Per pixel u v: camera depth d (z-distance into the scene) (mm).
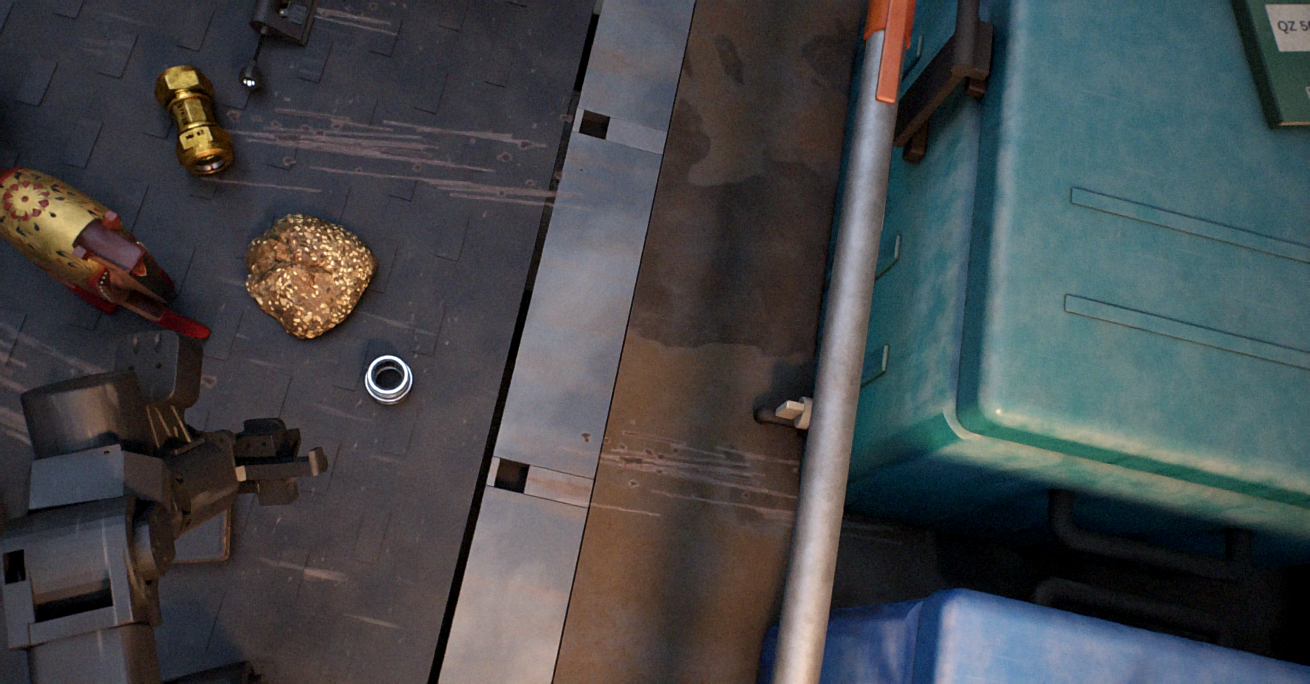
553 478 1005
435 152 1077
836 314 763
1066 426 686
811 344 1089
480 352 1027
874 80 821
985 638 634
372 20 1105
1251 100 782
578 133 1110
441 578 963
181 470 668
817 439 734
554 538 990
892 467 854
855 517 1046
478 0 1133
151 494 598
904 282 870
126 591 541
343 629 936
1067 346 698
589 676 961
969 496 888
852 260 773
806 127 1159
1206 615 803
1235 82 784
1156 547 811
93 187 1007
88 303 975
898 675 685
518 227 1070
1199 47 787
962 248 778
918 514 992
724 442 1044
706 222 1107
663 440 1034
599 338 1052
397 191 1057
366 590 949
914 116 857
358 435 985
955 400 741
